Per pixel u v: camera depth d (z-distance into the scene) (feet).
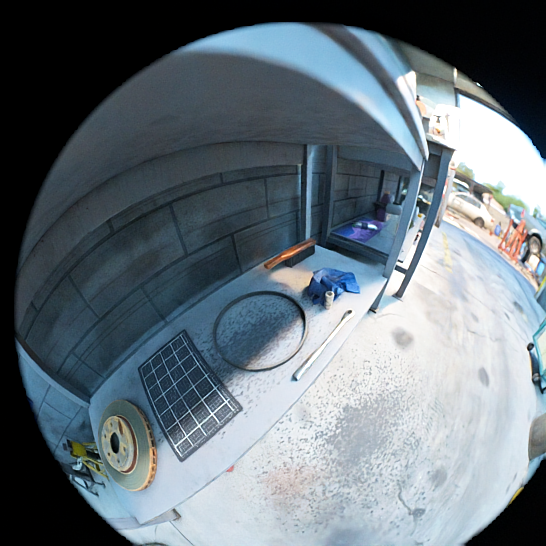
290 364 1.456
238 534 0.616
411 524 0.523
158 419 0.973
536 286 5.210
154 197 1.021
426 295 3.204
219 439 0.976
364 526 0.698
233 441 0.981
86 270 0.704
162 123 0.260
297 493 1.103
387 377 2.039
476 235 9.881
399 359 2.213
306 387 1.312
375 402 1.815
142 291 1.380
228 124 0.597
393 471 1.173
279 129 0.910
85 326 0.818
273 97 0.334
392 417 1.652
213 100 0.254
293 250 2.353
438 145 1.053
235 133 0.849
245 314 1.853
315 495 1.081
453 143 1.994
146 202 0.982
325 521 0.824
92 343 0.927
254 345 1.581
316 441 1.541
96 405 0.804
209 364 1.423
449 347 2.267
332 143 1.549
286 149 1.651
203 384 1.273
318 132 1.017
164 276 1.547
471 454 0.941
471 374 1.838
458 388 1.737
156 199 1.051
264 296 2.052
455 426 1.353
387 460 1.289
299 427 1.659
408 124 0.406
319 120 0.671
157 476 0.602
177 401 1.129
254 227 2.250
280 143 1.530
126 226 0.932
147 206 1.013
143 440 0.743
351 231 3.607
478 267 4.647
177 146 0.698
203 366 1.392
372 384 1.985
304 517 0.877
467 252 5.636
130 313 1.325
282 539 0.631
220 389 1.258
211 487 1.042
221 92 0.212
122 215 0.838
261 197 2.044
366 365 2.185
